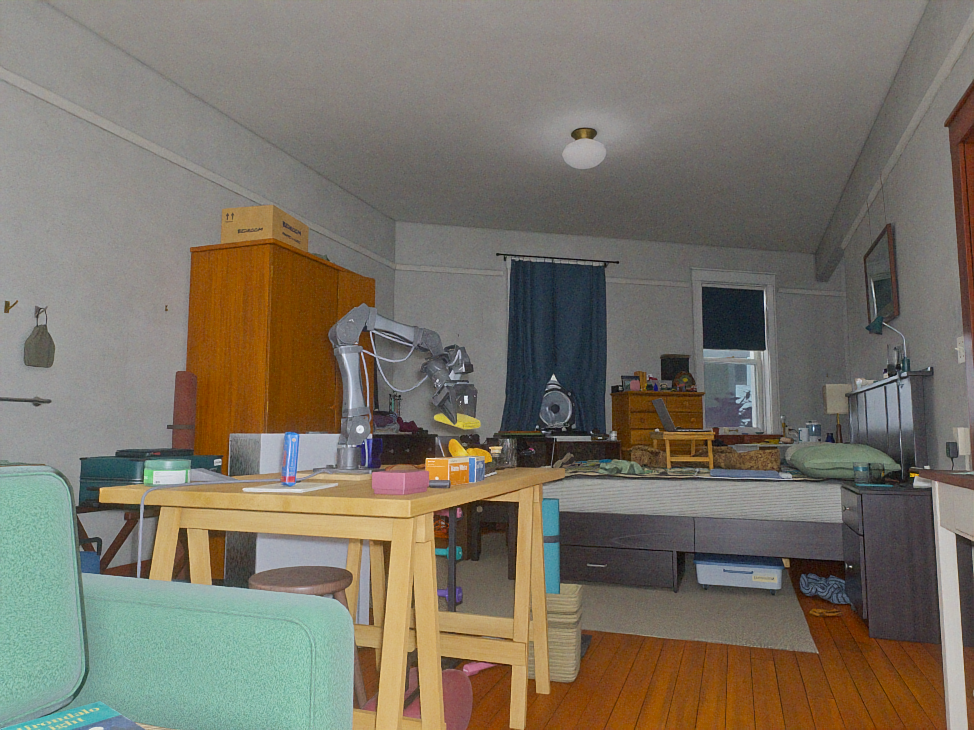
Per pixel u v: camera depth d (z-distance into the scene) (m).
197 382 3.942
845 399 5.310
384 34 3.517
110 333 3.541
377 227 6.276
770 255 7.625
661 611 3.299
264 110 4.351
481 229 6.824
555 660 2.375
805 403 7.551
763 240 7.253
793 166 5.242
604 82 3.994
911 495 2.893
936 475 1.773
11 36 3.098
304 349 4.105
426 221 6.628
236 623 1.037
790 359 7.558
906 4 3.262
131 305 3.671
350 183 5.622
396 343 6.505
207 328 3.954
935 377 3.334
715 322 7.385
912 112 3.581
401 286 6.570
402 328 1.926
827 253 6.839
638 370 7.095
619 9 3.305
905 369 3.525
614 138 4.752
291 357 3.982
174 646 1.060
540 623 2.256
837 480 3.911
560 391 6.764
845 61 3.762
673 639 2.867
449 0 3.240
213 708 1.025
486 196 5.923
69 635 1.059
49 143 3.255
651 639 2.867
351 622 1.081
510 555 4.015
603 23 3.419
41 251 3.200
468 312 6.708
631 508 3.849
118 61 3.642
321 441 2.678
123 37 3.549
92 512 3.409
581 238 7.081
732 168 5.285
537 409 6.653
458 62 3.782
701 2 3.250
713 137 4.732
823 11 3.317
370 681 2.376
